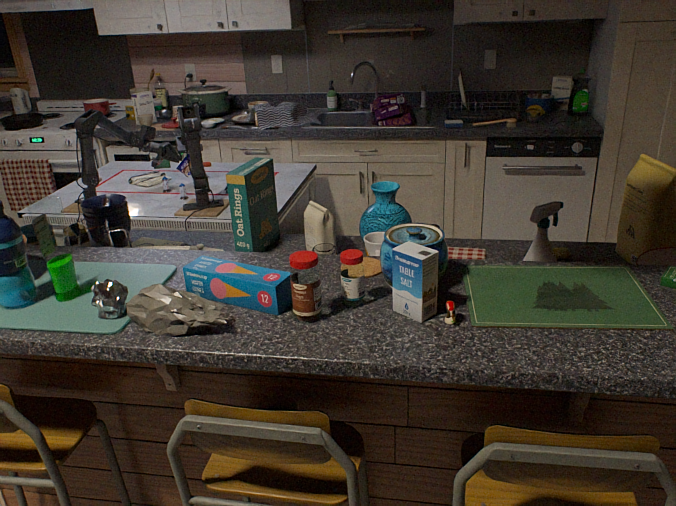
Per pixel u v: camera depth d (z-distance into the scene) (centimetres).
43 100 441.5
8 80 434.7
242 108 416.0
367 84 396.0
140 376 153.4
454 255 188.3
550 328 112.8
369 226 186.5
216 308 116.5
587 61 368.4
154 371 151.9
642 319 113.3
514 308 119.0
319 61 395.1
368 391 143.1
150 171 337.3
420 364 104.5
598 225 346.8
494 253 189.6
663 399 130.4
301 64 397.9
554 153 335.9
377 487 155.5
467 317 117.7
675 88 310.0
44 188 387.6
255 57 401.2
